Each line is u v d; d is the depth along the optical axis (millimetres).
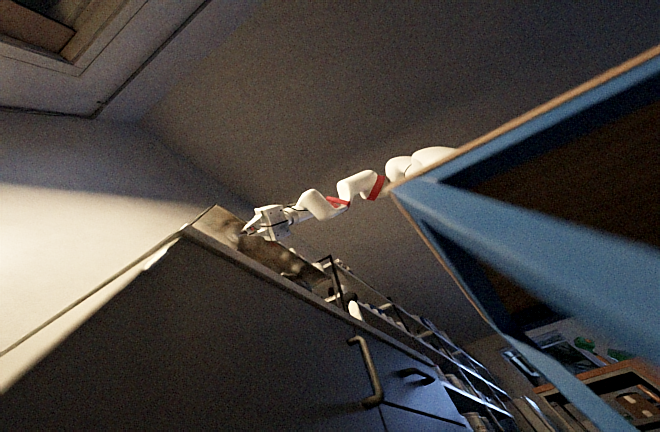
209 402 212
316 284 1538
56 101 1233
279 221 647
